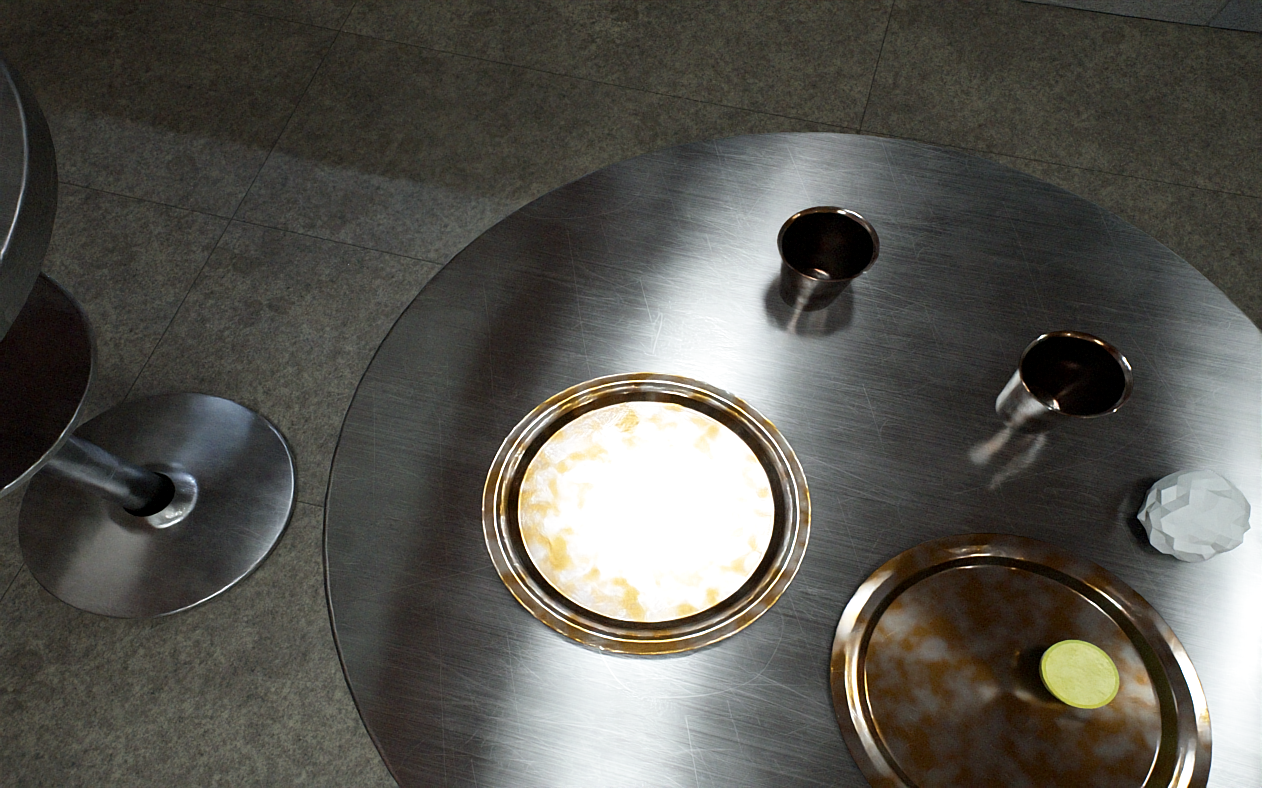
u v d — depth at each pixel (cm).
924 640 58.9
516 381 66.6
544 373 66.9
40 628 155.6
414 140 199.1
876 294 69.8
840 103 203.6
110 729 149.0
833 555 61.3
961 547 60.4
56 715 149.9
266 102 203.2
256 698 150.8
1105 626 59.3
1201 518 58.8
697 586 60.2
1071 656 56.2
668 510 62.4
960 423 65.3
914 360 67.4
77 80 205.3
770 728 56.7
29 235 73.7
